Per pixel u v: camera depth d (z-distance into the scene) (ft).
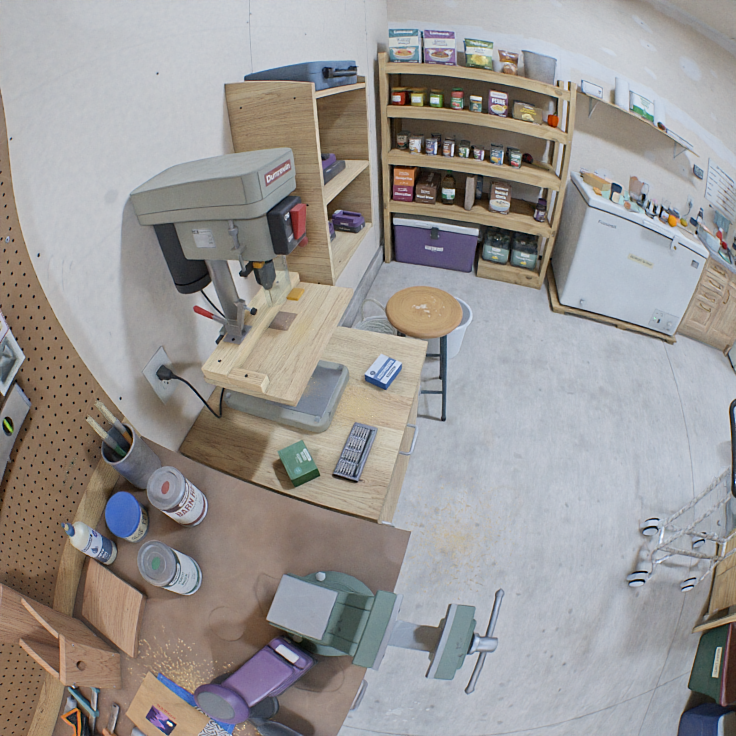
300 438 3.006
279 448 2.942
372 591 1.653
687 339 6.882
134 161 1.712
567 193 6.989
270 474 2.776
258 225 1.864
